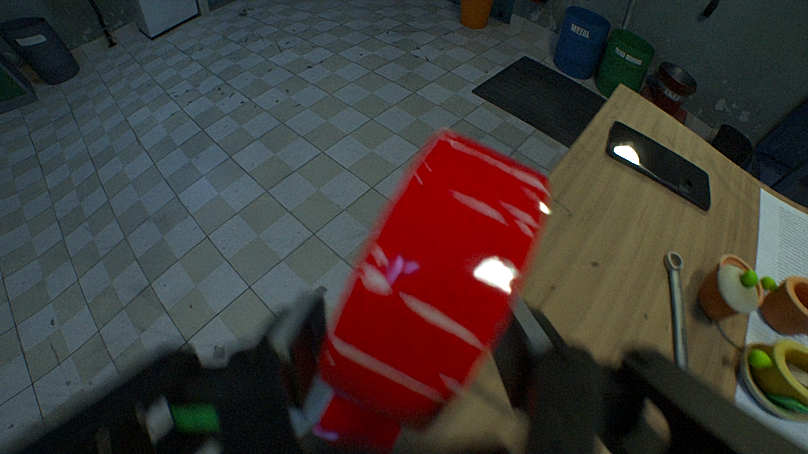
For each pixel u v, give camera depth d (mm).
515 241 99
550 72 2156
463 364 94
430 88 1970
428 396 99
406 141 1714
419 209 101
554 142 1767
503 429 236
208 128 1747
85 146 1687
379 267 97
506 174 114
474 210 102
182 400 70
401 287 96
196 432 72
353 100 1884
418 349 96
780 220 363
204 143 1681
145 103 1903
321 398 1058
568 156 398
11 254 1247
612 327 282
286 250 1357
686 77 1762
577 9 2009
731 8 1421
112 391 56
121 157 1628
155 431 920
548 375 71
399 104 1875
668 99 1784
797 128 1500
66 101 1979
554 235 335
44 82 2146
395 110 1845
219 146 1669
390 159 1643
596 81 2102
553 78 2118
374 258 98
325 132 1734
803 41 1323
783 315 258
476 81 2036
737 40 1478
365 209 1480
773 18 1343
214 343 1131
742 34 1449
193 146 1669
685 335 268
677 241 336
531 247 99
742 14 1405
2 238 1294
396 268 97
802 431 221
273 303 1233
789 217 367
